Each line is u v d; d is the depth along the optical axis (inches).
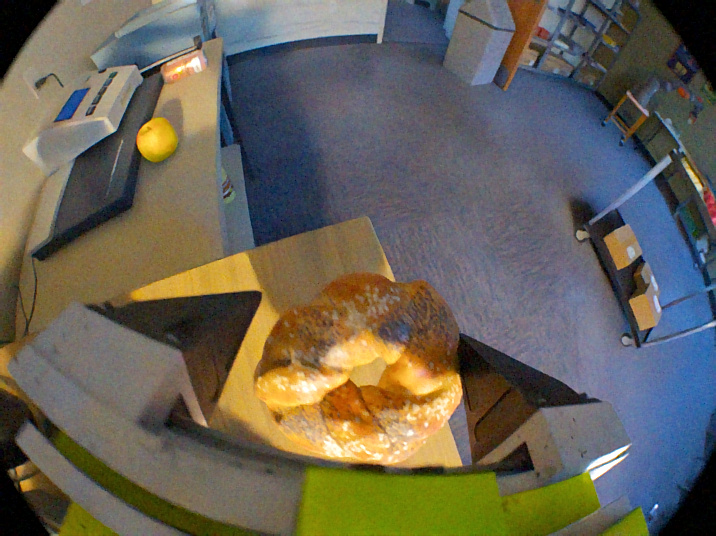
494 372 3.26
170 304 2.87
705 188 18.18
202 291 6.45
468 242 48.40
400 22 92.06
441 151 56.59
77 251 11.99
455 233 48.86
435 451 5.43
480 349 4.01
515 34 53.38
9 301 9.12
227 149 40.34
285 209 48.22
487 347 4.17
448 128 60.16
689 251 61.18
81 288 11.18
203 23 26.15
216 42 22.50
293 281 6.73
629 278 42.59
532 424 2.20
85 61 17.26
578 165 62.96
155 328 2.21
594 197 58.55
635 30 42.75
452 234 48.73
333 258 7.02
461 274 45.97
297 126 56.59
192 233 12.99
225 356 3.12
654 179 75.01
